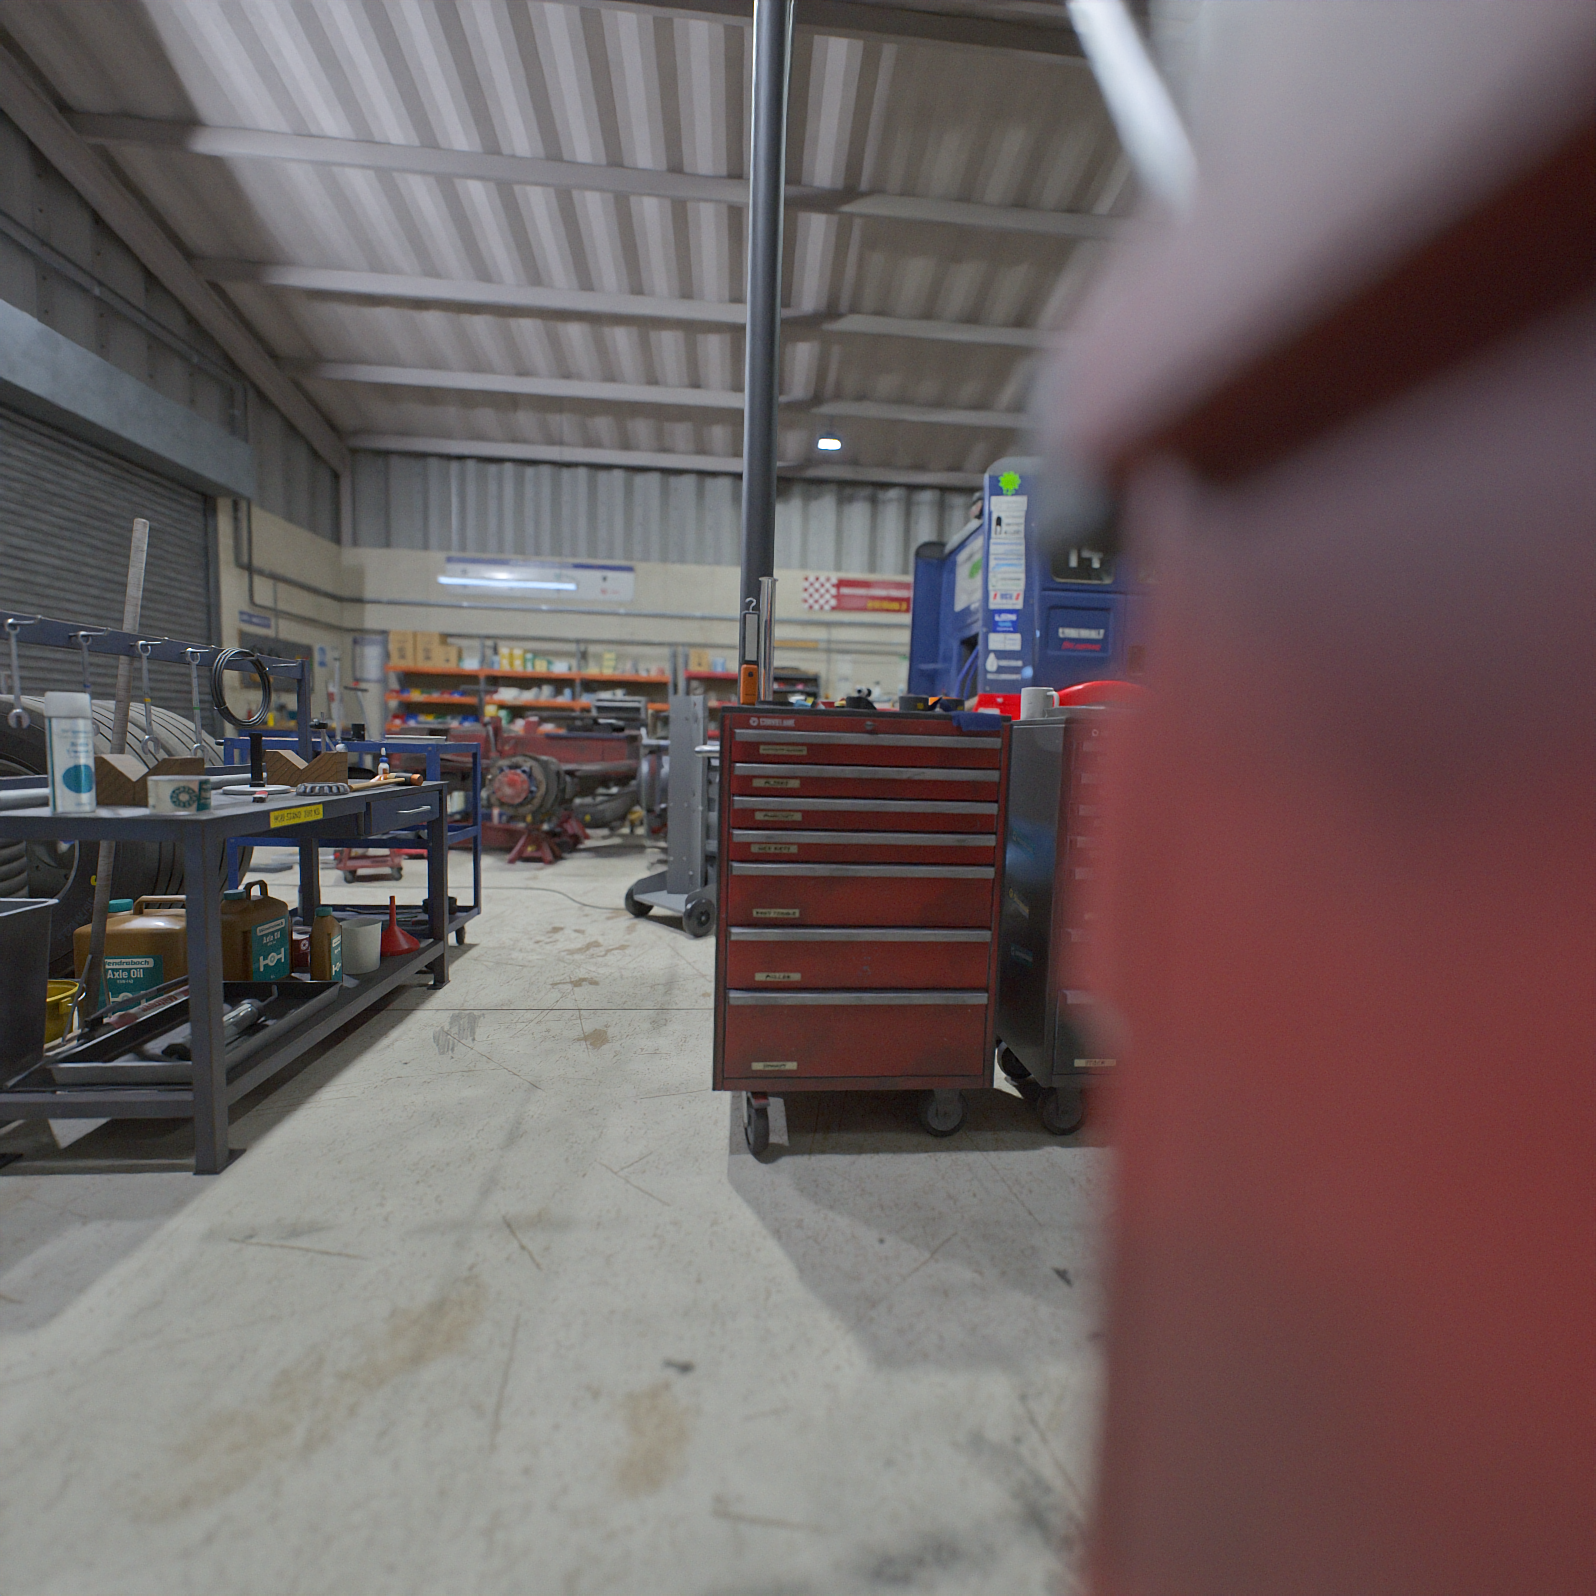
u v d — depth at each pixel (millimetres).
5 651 5014
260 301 6876
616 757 5158
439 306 6876
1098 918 228
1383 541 130
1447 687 118
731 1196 1447
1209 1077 174
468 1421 959
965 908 1577
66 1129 1609
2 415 4964
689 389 7906
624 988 2611
